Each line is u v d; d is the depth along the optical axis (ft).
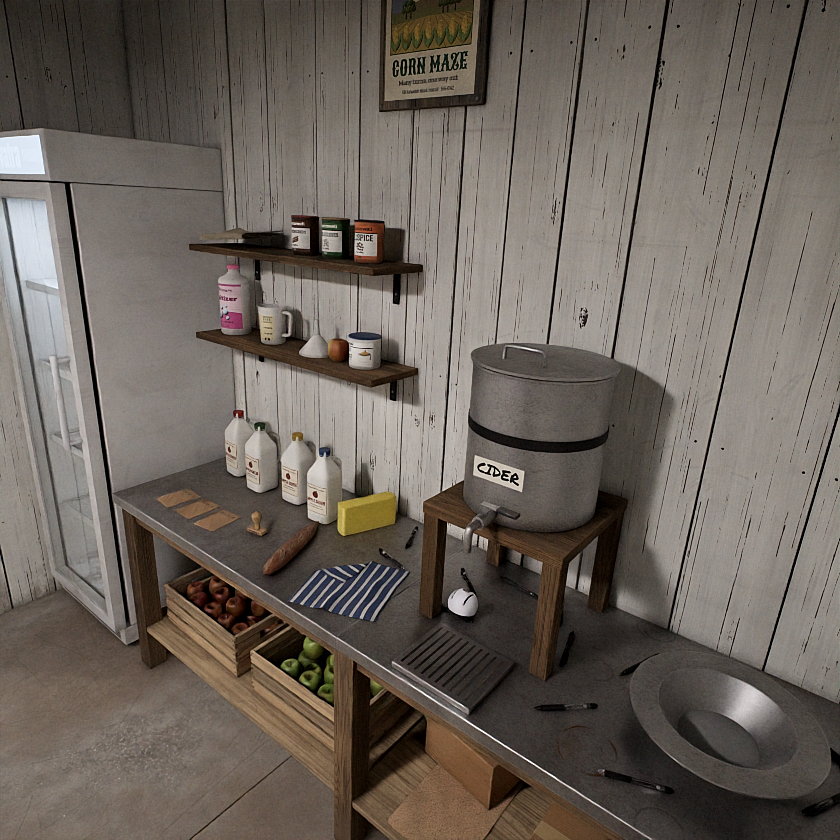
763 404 4.333
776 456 4.359
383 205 6.059
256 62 6.710
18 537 8.633
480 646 4.800
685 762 3.638
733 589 4.775
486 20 4.880
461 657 4.670
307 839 5.827
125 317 6.995
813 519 4.297
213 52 7.095
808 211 3.906
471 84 5.088
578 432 4.258
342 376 5.955
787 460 4.320
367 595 5.422
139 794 6.182
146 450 7.609
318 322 6.523
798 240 3.975
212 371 8.085
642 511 5.091
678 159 4.300
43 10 7.379
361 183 6.171
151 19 7.682
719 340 4.408
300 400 7.608
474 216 5.445
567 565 4.309
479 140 5.240
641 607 5.306
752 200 4.077
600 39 4.432
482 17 4.893
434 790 5.651
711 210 4.245
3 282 7.500
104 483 7.280
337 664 5.122
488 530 4.530
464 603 5.206
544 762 3.873
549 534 4.481
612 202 4.649
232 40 6.867
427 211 5.741
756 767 3.878
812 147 3.816
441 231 5.695
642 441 4.949
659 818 3.548
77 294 6.527
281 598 5.343
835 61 3.650
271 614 7.568
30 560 8.841
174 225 7.188
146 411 7.481
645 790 3.718
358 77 5.874
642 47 4.272
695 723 4.207
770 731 4.045
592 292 4.914
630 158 4.494
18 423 8.273
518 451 4.318
